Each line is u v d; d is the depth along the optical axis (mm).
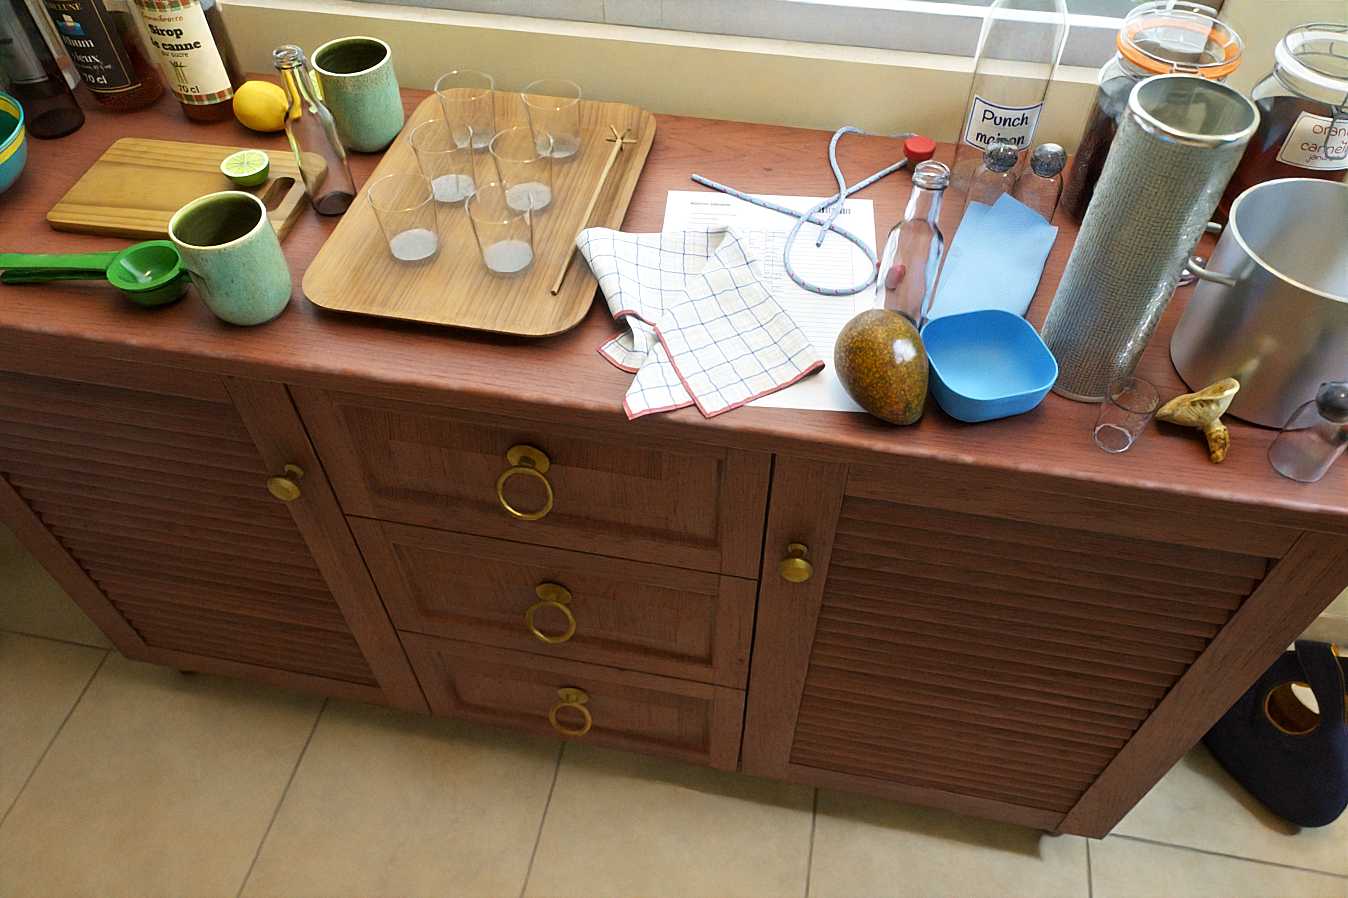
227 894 1401
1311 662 1311
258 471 1041
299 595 1245
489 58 1127
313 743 1547
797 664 1128
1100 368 789
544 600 1103
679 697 1266
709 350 853
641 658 1191
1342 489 759
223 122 1103
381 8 1130
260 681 1483
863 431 799
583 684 1287
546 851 1438
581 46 1094
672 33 1089
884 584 978
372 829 1459
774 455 890
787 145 1069
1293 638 912
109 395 994
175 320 889
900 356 760
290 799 1489
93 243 962
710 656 1164
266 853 1437
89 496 1153
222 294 838
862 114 1092
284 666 1431
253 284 840
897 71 1047
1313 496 754
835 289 905
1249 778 1461
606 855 1434
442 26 1108
